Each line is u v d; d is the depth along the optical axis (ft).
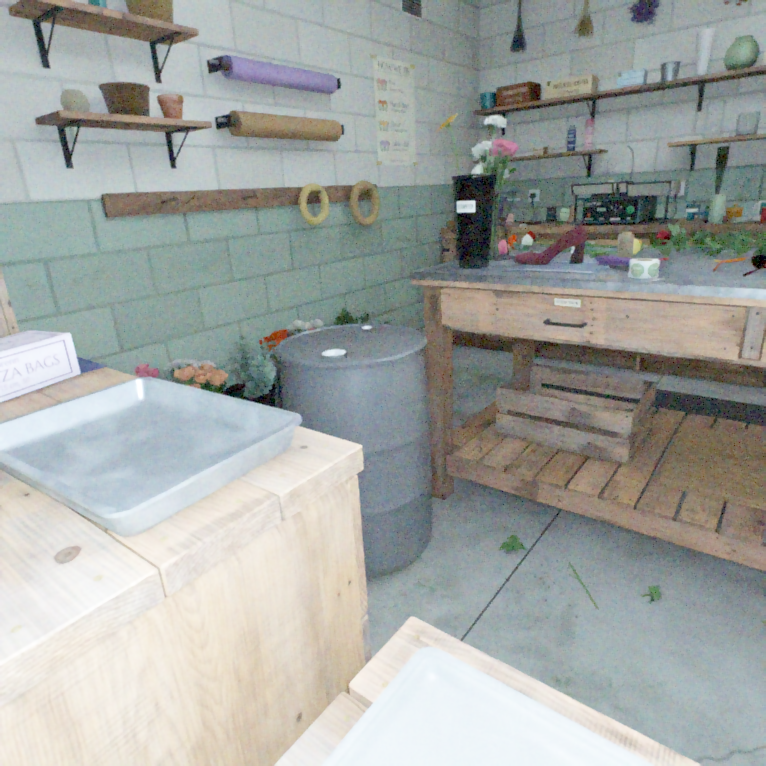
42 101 6.001
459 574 5.534
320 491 1.749
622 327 4.831
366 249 10.863
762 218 9.125
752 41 9.494
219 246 8.124
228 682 1.560
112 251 6.884
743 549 4.822
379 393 4.848
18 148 5.894
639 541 5.877
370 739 1.631
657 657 4.441
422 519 5.600
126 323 7.175
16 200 5.961
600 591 5.193
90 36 6.278
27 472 1.584
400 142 11.137
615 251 6.590
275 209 8.858
